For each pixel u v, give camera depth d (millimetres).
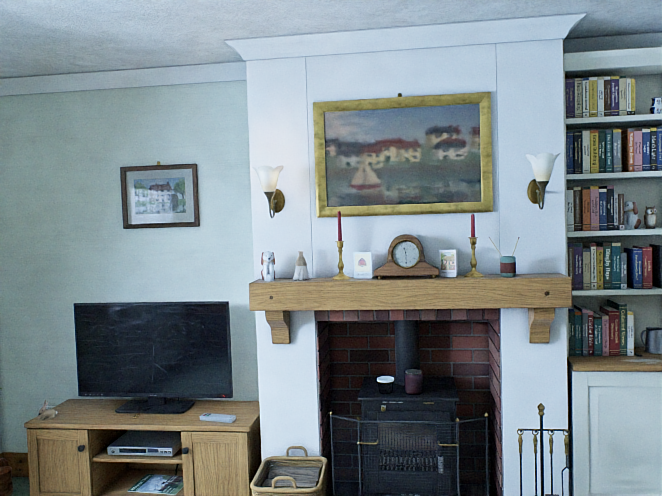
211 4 2393
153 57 3142
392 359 3290
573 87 2906
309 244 2949
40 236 3574
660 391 2768
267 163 2956
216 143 3397
